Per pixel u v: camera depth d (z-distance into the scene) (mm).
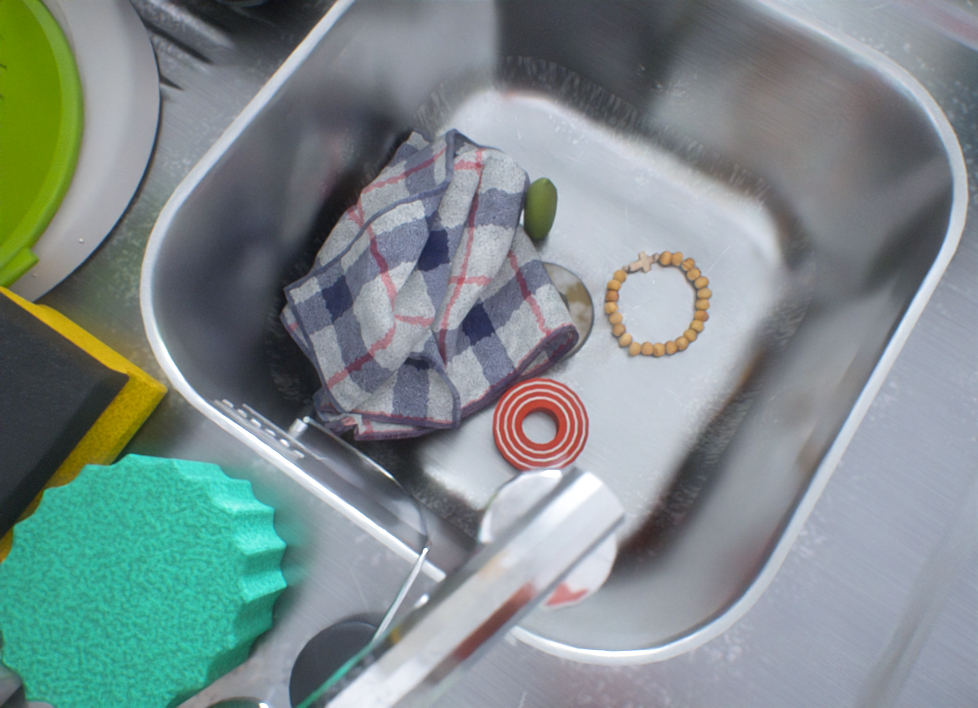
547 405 397
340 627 242
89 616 217
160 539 223
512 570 104
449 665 102
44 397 230
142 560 221
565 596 114
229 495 239
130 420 262
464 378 407
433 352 386
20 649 215
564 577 109
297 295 401
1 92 248
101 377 231
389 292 362
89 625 217
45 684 212
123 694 212
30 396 230
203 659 214
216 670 221
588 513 107
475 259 392
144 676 213
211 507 225
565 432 393
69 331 253
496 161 383
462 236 402
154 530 223
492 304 426
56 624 217
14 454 225
